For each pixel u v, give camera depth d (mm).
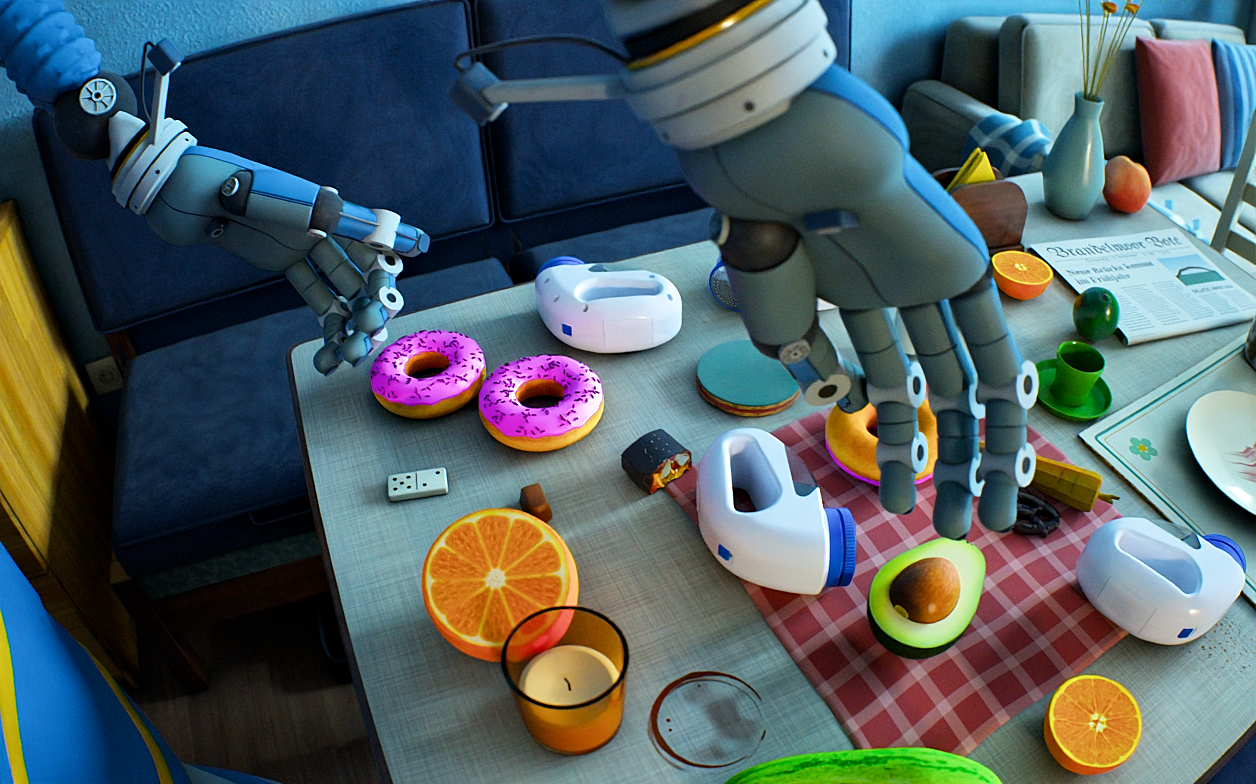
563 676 493
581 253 1546
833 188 332
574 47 1434
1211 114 1780
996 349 412
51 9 559
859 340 470
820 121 309
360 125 1351
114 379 1526
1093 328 780
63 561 1120
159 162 611
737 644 550
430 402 712
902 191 348
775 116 314
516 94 377
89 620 1150
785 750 485
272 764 1187
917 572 517
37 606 627
